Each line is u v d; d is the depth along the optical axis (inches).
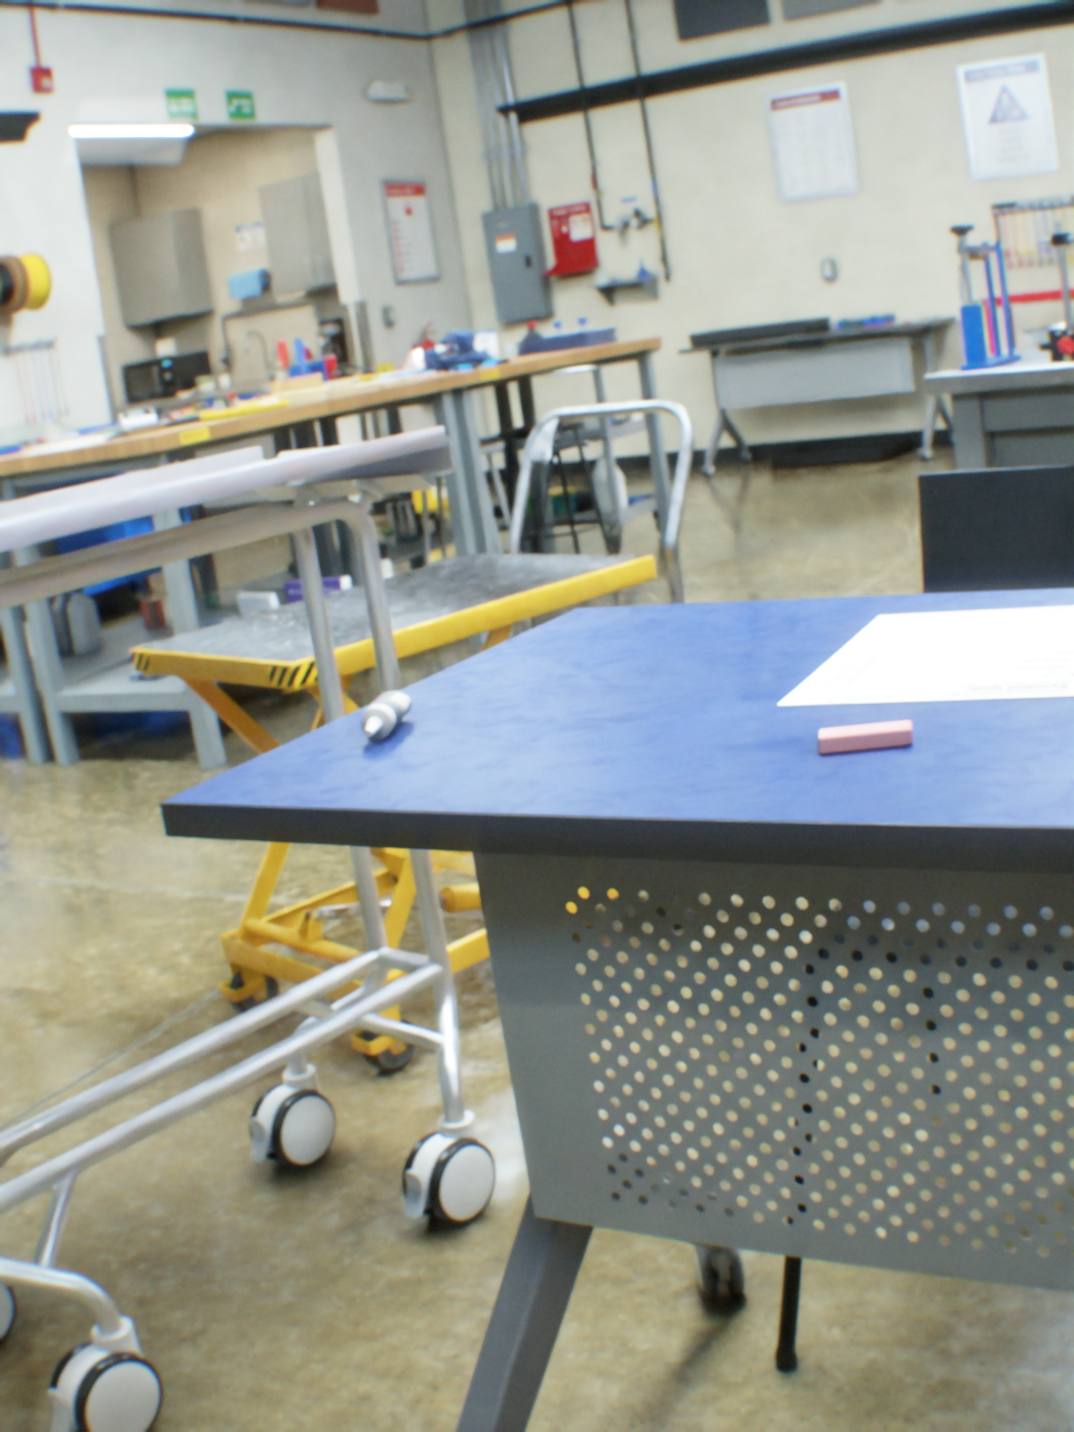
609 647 55.54
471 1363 65.44
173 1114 68.81
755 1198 44.48
